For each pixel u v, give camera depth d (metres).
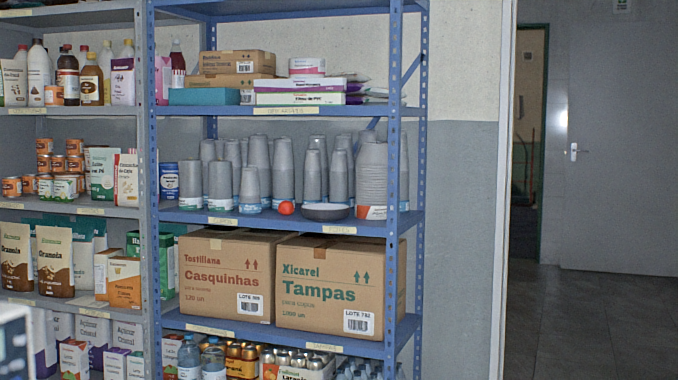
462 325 2.326
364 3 2.242
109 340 2.748
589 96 5.067
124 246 2.840
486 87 2.211
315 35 2.416
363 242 2.212
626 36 4.930
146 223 2.259
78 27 2.789
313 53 2.427
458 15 2.220
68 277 2.516
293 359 2.317
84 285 2.633
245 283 2.232
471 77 2.225
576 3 5.177
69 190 2.462
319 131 2.450
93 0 2.437
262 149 2.298
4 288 2.633
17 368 0.965
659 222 4.984
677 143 4.884
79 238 2.631
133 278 2.374
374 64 2.346
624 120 4.997
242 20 2.499
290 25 2.449
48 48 2.885
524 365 3.188
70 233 2.510
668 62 4.847
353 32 2.362
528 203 9.523
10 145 2.796
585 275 5.072
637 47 4.911
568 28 5.219
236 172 2.344
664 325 3.814
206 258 2.274
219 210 2.217
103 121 2.813
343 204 2.156
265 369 2.351
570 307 4.193
